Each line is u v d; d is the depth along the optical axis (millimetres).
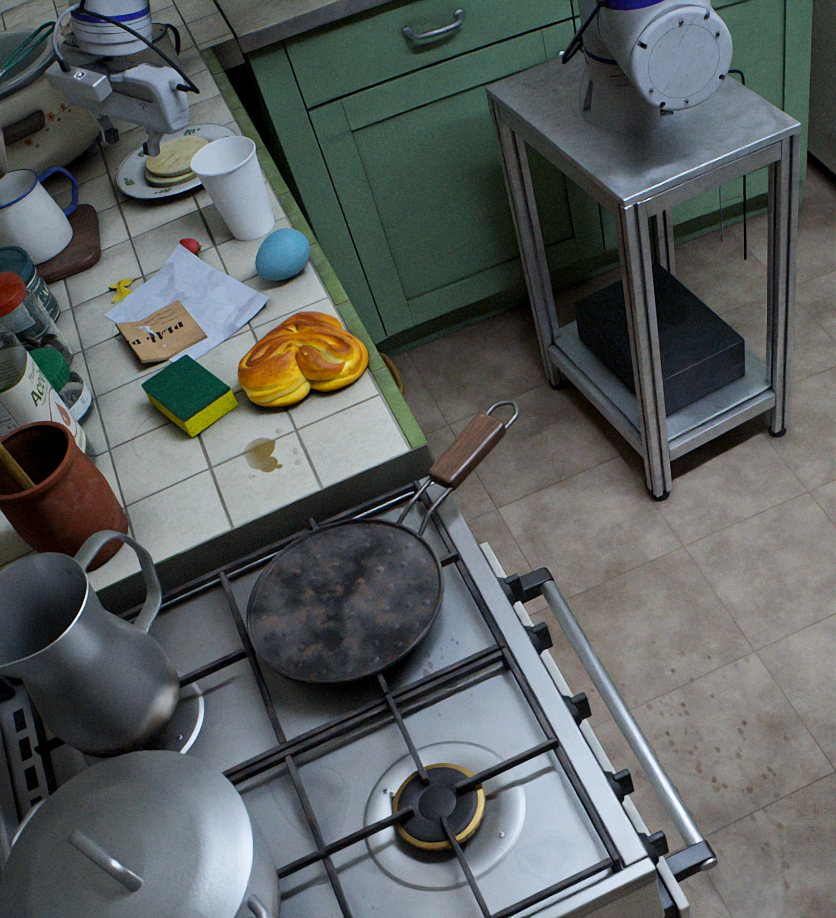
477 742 1025
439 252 2316
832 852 1864
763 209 2686
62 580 931
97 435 1223
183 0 1774
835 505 2219
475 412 2432
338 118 1954
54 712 938
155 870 807
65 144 1467
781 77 2322
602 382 2234
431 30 1859
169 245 1392
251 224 1355
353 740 1038
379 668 1018
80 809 842
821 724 1982
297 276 1327
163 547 1128
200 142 1470
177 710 1072
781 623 2092
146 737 1000
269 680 1079
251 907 823
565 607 1298
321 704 1060
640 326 1833
